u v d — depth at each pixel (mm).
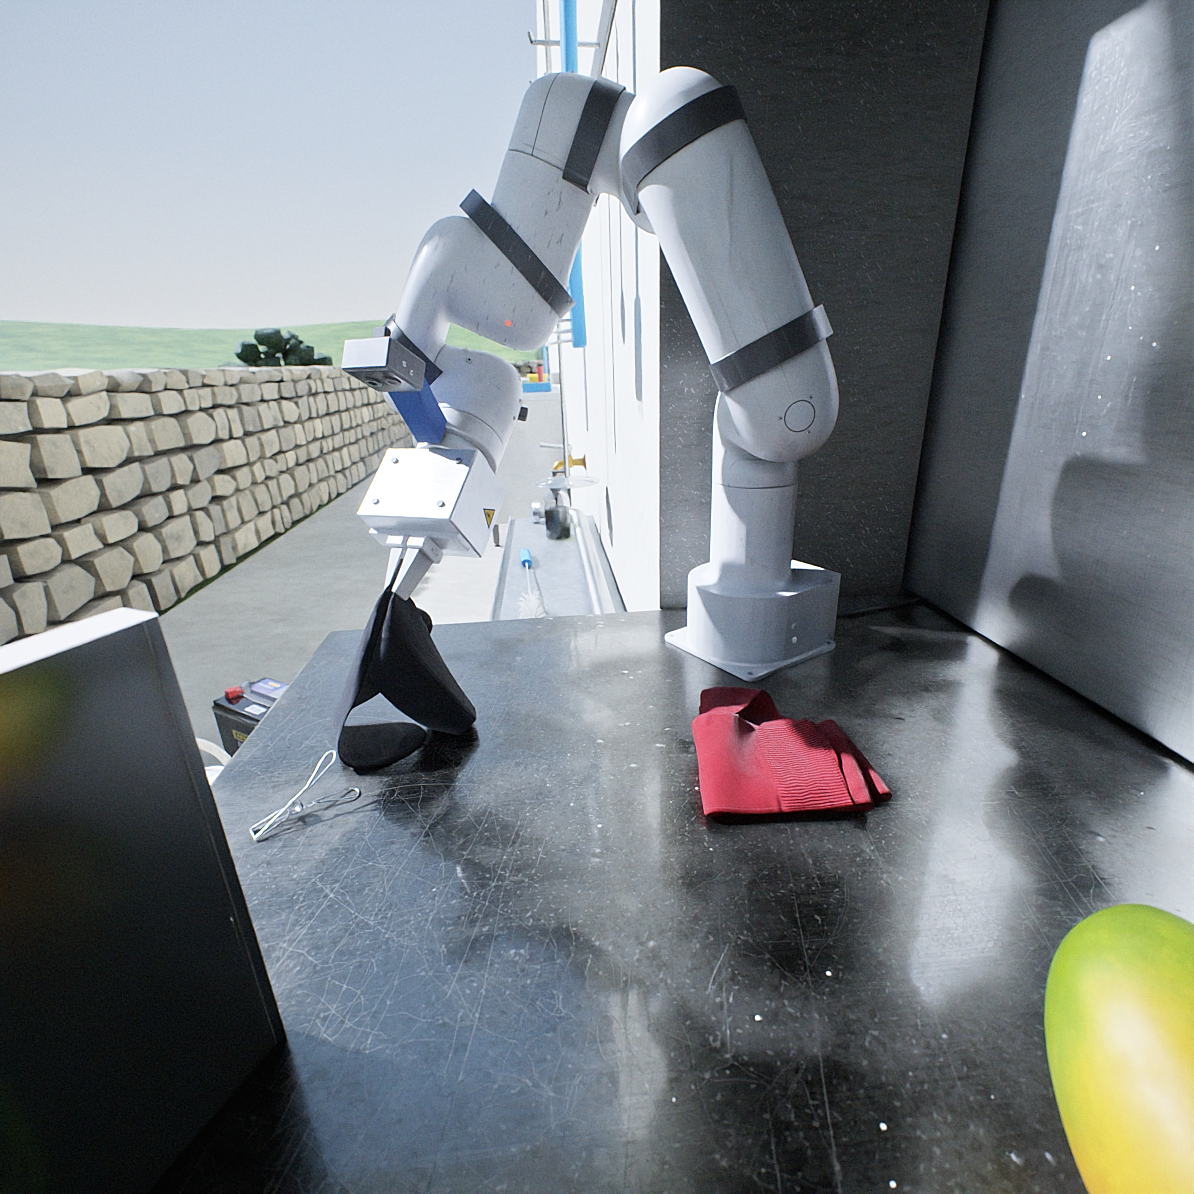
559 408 3669
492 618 1183
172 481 3313
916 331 684
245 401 4162
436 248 509
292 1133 258
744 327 439
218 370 3933
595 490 1763
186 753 236
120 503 2870
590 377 1680
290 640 2693
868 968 316
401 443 8388
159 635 222
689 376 680
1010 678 585
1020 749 482
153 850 229
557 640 701
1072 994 221
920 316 679
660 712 550
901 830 406
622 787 456
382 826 427
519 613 1204
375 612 496
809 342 442
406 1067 280
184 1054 249
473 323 541
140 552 2956
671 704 562
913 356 693
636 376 867
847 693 569
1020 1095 262
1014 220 585
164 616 3017
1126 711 502
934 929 336
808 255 648
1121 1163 190
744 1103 262
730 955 326
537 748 506
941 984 307
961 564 690
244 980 272
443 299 522
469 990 313
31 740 191
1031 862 377
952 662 618
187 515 3372
